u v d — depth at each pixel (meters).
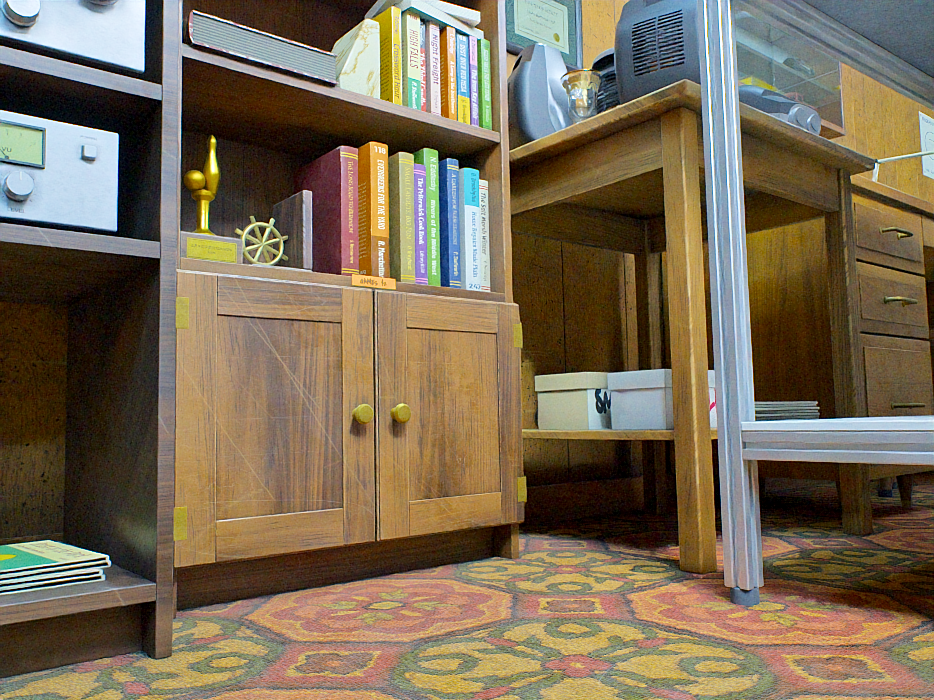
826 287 1.749
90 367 1.055
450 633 0.887
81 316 1.103
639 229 1.952
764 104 1.515
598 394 1.449
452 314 1.269
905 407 1.755
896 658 0.764
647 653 0.797
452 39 1.372
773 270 1.850
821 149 1.462
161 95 0.860
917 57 1.389
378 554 1.224
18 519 1.137
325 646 0.847
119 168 0.981
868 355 1.720
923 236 1.975
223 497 1.011
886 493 2.167
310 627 0.926
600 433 1.356
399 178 1.288
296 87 1.153
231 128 1.308
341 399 1.131
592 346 1.947
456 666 0.769
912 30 1.289
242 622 0.956
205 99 1.189
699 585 1.107
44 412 1.169
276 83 1.138
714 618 0.928
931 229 2.010
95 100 0.855
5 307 1.147
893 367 1.796
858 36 1.293
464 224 1.372
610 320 1.997
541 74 1.564
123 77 0.835
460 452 1.261
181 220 1.300
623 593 1.068
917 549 1.353
